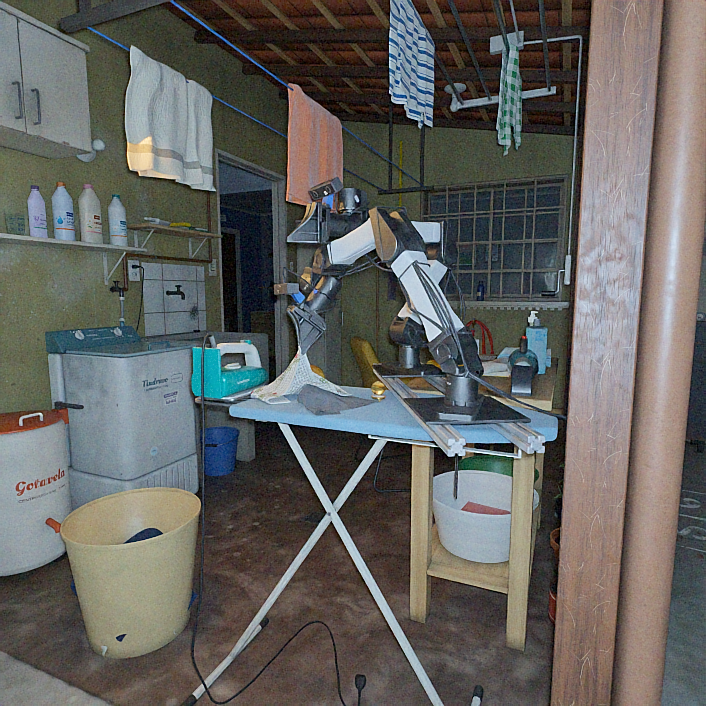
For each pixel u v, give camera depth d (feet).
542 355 5.868
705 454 11.012
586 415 2.474
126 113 4.421
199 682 4.573
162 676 4.645
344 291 15.269
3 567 6.040
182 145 4.973
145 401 7.287
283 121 13.518
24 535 6.105
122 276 8.913
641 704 2.531
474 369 3.097
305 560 6.655
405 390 3.882
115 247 7.913
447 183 13.588
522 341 5.378
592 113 2.305
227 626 5.340
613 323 2.375
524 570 4.855
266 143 12.832
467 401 3.043
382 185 14.357
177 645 5.052
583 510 2.534
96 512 5.511
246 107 11.980
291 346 14.546
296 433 12.650
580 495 2.532
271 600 4.506
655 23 2.166
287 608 5.644
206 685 4.459
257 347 9.811
